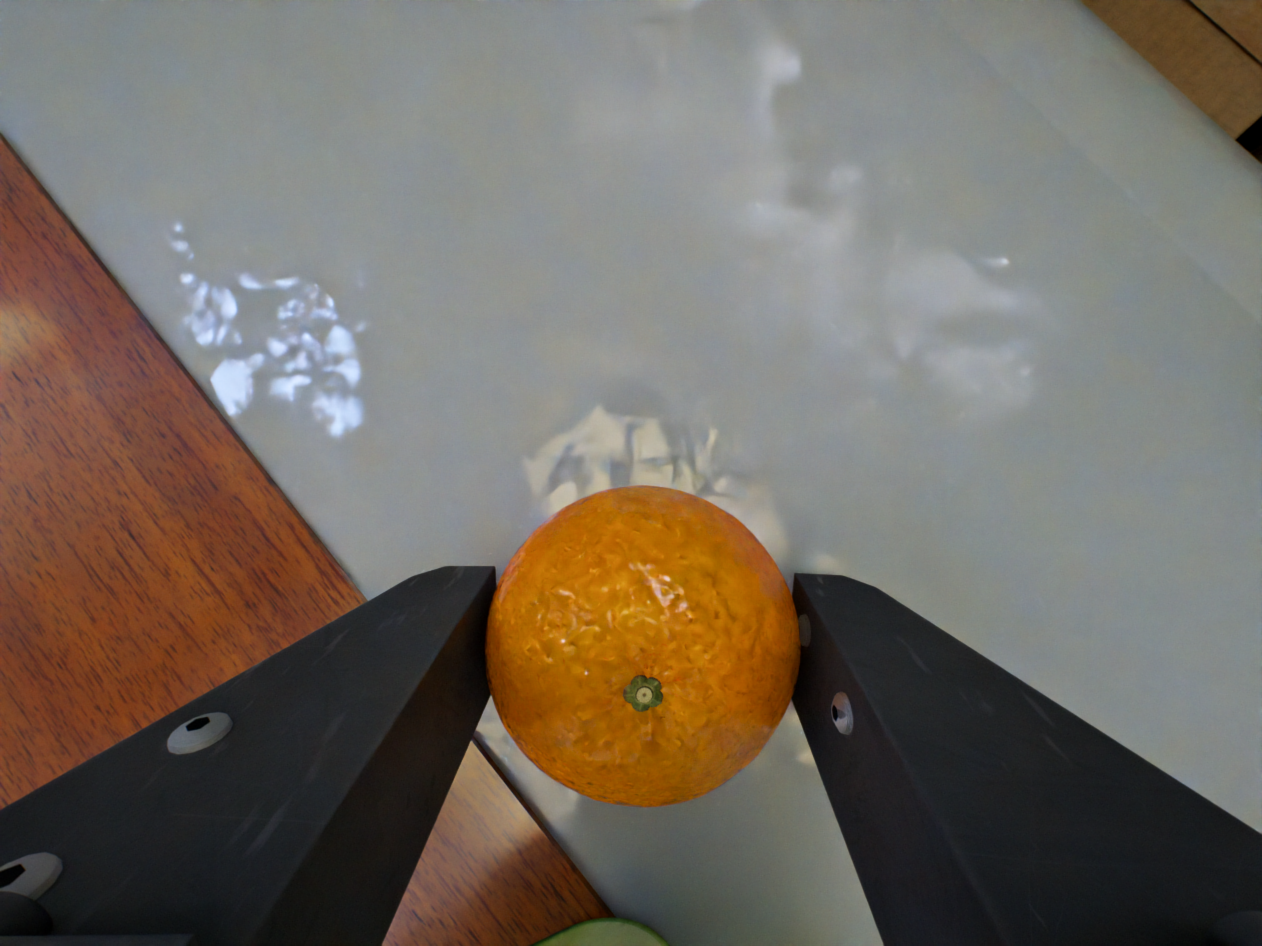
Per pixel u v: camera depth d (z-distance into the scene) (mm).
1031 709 70
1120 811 55
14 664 131
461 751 89
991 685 75
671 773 82
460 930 123
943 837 52
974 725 67
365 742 61
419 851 73
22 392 138
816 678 92
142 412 137
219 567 132
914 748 63
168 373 138
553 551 88
